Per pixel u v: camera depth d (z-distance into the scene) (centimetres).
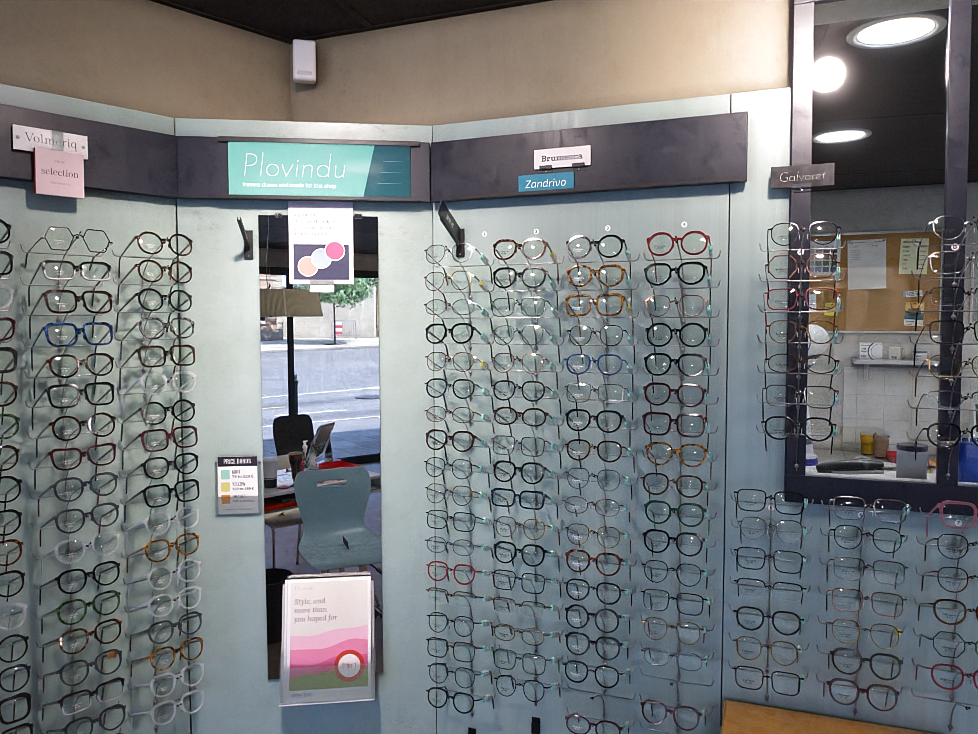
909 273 434.5
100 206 169.1
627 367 165.1
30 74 161.5
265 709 192.0
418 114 195.6
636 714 178.2
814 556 161.7
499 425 187.1
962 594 151.7
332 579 190.0
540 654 186.4
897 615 143.9
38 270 160.2
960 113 145.2
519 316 183.6
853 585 159.1
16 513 147.3
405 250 190.3
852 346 449.0
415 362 192.2
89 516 169.7
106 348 171.2
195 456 174.4
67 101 163.2
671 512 172.6
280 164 181.6
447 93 192.3
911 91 254.5
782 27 162.5
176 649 172.4
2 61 157.5
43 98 159.6
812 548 161.8
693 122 163.3
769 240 161.6
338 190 183.8
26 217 158.1
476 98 189.5
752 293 163.5
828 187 440.6
